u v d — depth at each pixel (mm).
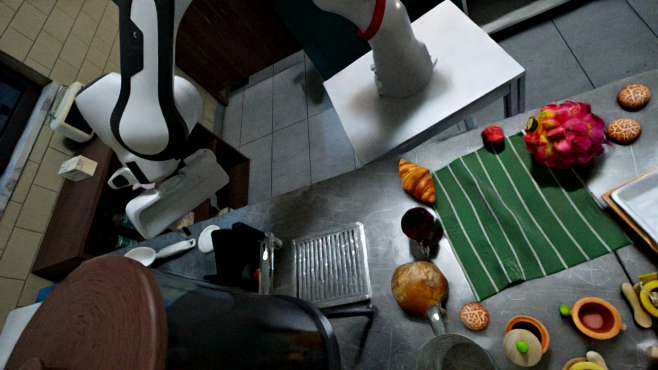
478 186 632
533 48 1730
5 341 776
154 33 418
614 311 455
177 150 499
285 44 2358
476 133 697
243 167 2363
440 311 509
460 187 663
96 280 284
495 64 841
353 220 747
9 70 1529
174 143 484
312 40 1682
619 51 1526
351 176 799
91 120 526
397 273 602
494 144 644
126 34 414
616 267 505
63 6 1770
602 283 505
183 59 2392
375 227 715
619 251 511
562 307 490
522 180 617
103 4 2004
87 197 1356
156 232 635
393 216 706
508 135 664
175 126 475
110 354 240
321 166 2060
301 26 1608
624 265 502
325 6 720
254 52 2393
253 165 2351
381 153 889
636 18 1552
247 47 2355
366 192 761
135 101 445
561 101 644
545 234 563
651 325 450
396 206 713
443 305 593
